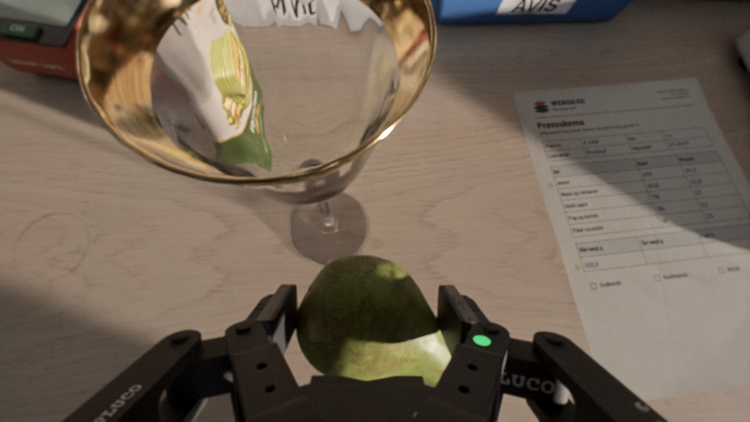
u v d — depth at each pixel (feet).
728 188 0.981
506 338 0.327
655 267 0.897
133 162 0.947
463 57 1.109
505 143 1.009
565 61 1.118
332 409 0.237
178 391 0.313
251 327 0.346
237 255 0.873
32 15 0.893
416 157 0.983
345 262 0.454
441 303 0.468
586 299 0.863
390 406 0.240
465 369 0.254
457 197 0.947
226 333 0.334
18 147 0.950
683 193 0.971
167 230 0.888
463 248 0.900
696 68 1.128
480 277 0.876
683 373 0.816
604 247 0.910
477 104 1.051
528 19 1.136
